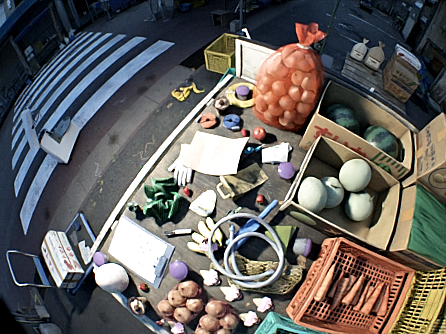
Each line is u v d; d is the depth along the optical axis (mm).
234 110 1017
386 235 551
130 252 624
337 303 519
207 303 558
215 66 2084
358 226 717
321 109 973
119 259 598
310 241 637
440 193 487
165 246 659
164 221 716
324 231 666
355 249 579
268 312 548
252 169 846
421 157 569
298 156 894
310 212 581
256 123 979
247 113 1010
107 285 418
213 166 842
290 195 649
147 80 2098
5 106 1942
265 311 550
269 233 692
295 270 601
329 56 2507
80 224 1004
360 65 2261
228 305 535
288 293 590
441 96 2155
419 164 568
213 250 637
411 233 439
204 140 909
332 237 682
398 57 1732
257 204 776
